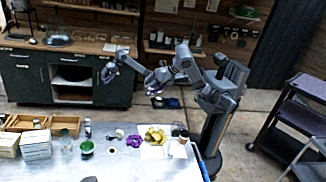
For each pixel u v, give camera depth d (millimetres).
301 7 3393
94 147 1284
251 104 3714
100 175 1135
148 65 3238
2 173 1060
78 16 2693
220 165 2133
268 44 3675
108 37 2784
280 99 2252
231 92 1650
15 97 2551
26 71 2384
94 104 2768
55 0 2421
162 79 998
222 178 2314
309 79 2353
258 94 4064
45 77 2457
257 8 2957
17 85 2466
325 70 3728
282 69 4041
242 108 3559
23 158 1146
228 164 2494
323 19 3827
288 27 3544
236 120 3248
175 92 3639
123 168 1195
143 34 2944
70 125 1392
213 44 3179
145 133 1412
